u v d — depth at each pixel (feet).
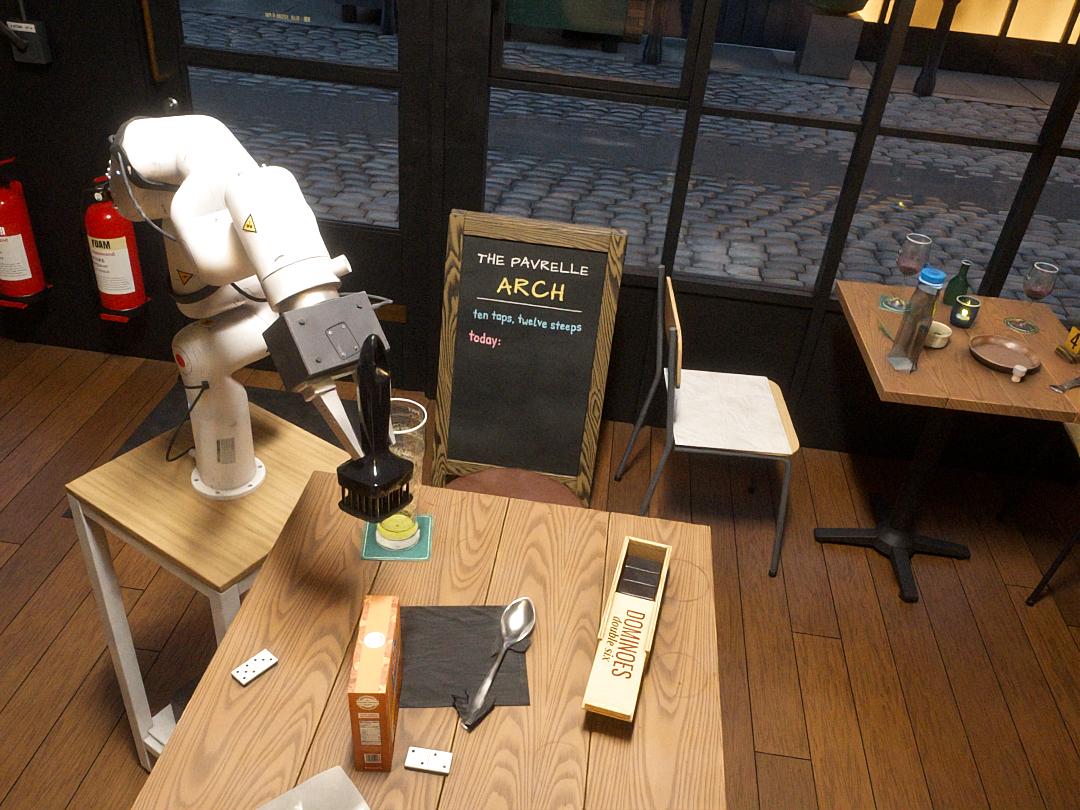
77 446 9.659
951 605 8.743
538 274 8.397
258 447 5.543
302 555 3.968
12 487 9.042
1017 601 8.863
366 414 2.910
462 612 3.765
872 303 8.462
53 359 11.001
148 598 7.990
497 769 3.176
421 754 3.171
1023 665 8.178
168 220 4.307
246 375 11.055
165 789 3.013
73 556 8.334
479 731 3.299
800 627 8.341
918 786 7.049
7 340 11.268
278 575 3.858
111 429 9.951
